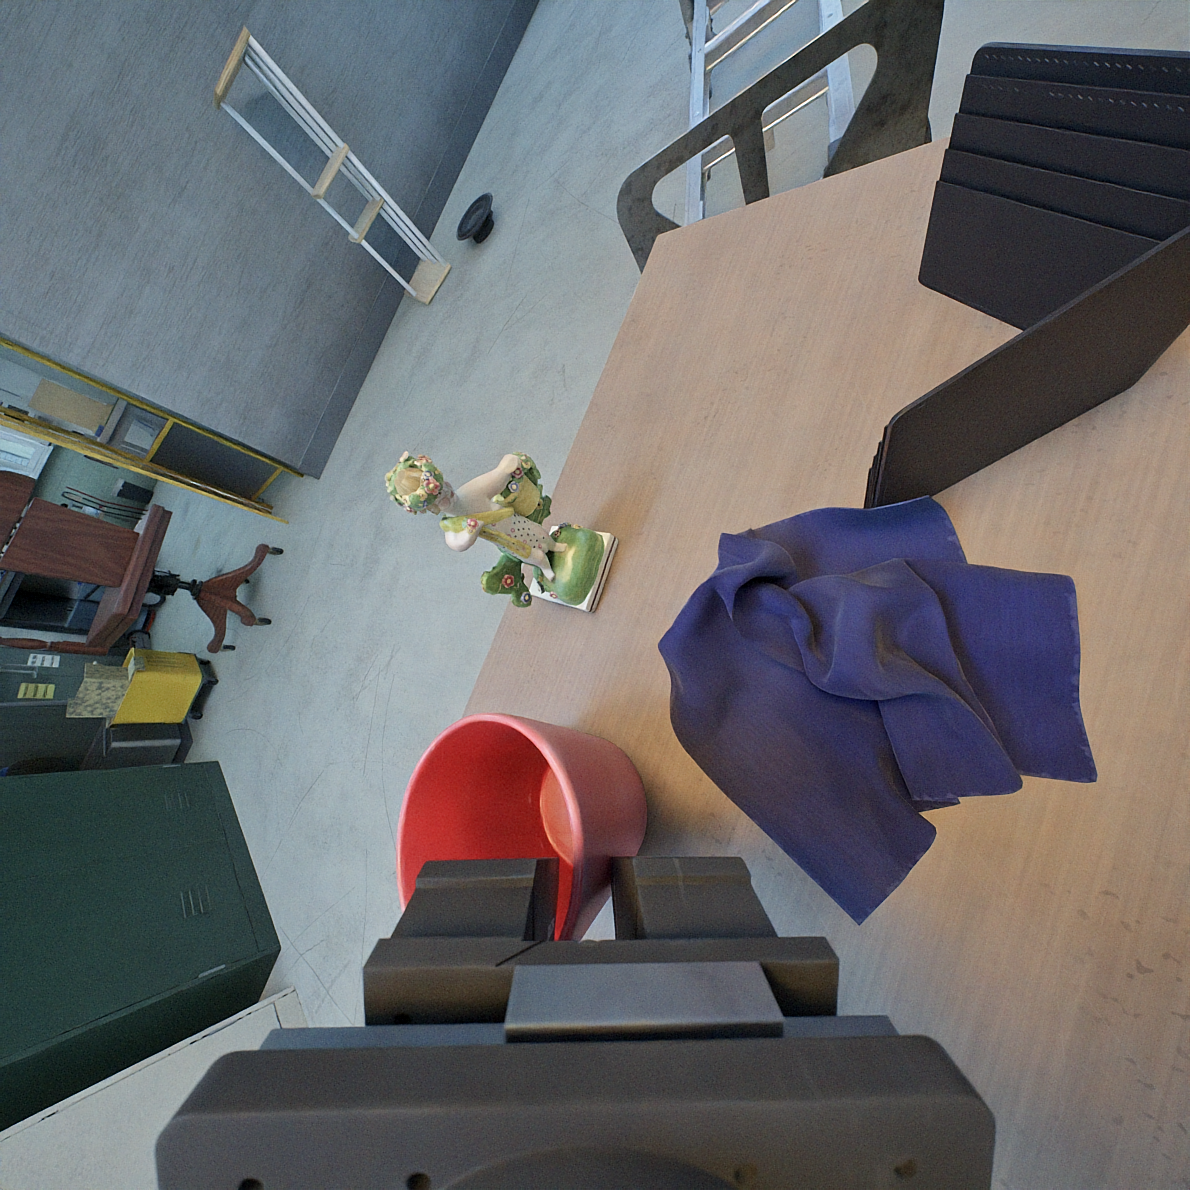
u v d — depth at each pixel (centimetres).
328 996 114.6
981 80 14.4
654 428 28.8
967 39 87.4
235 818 174.9
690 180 84.0
